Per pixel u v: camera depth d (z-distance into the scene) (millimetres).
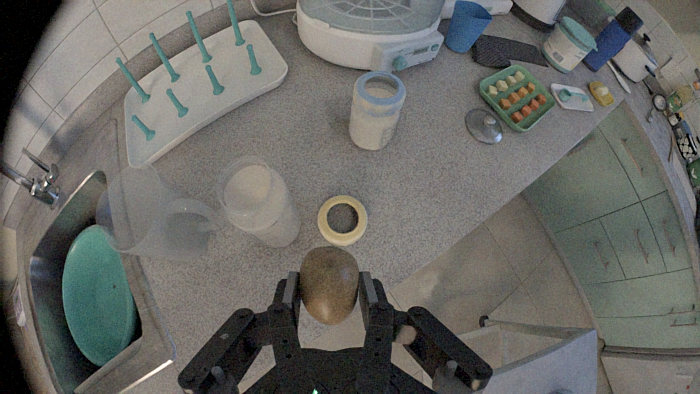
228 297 283
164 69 330
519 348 1217
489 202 374
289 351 97
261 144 337
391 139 372
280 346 99
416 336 138
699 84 467
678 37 440
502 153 402
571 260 1258
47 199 199
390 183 354
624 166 750
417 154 372
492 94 417
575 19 629
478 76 441
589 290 1209
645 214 737
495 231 1351
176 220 291
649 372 848
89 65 194
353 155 356
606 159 816
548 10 491
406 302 1187
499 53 442
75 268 293
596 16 772
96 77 228
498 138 401
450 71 431
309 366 98
